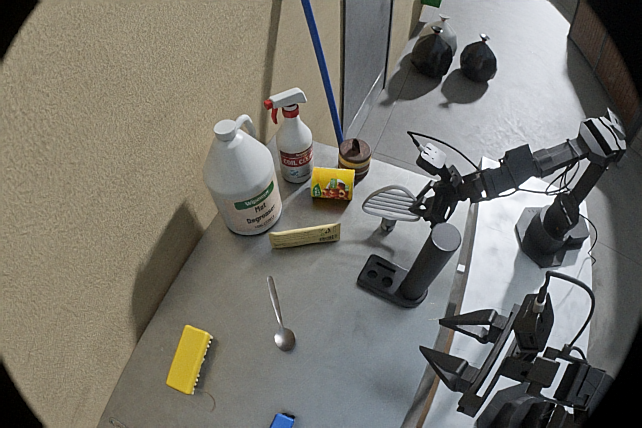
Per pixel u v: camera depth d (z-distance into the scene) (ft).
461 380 0.907
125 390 1.775
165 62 1.596
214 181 2.022
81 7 0.870
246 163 1.981
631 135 7.049
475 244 2.503
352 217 2.574
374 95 7.529
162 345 2.010
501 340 0.955
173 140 1.959
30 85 0.818
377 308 2.148
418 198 2.208
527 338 0.703
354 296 2.208
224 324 2.116
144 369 1.891
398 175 2.798
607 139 1.260
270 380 1.887
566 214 2.085
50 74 0.904
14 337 0.946
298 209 2.636
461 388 0.928
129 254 1.871
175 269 2.450
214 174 2.000
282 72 2.991
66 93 1.045
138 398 1.751
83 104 1.175
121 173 1.611
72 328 1.431
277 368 1.935
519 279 2.281
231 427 1.684
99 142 1.373
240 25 2.078
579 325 1.933
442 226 1.529
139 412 1.685
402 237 2.452
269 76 2.797
